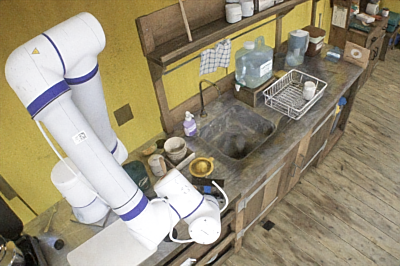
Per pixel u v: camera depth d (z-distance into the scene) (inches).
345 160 89.21
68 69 25.53
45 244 42.68
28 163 44.38
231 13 49.91
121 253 40.48
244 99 64.10
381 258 61.27
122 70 49.86
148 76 54.76
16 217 40.35
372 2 100.65
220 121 64.55
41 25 35.21
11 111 38.02
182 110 61.23
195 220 30.71
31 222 46.40
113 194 26.64
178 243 41.30
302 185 84.87
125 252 40.56
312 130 63.80
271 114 60.85
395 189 76.26
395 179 79.07
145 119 59.93
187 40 47.89
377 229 67.96
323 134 74.10
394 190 76.09
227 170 50.92
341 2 88.38
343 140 96.21
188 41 47.51
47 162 47.34
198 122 61.91
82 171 25.91
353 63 72.95
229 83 68.26
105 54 45.74
